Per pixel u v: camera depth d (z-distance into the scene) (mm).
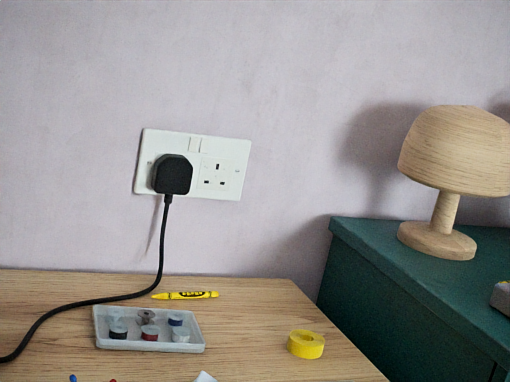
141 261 910
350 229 928
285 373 718
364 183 1002
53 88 796
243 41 865
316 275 1023
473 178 835
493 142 835
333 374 735
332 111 945
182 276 913
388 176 1015
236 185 916
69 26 781
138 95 837
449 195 903
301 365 742
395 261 833
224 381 679
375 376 748
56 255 863
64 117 812
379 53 943
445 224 911
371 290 887
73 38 787
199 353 724
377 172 1005
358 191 1003
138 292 824
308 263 1011
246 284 930
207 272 952
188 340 733
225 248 951
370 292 889
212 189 904
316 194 978
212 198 909
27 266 853
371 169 999
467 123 836
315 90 925
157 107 851
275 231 972
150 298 829
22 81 780
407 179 1029
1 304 735
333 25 904
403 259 847
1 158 799
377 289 875
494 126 842
